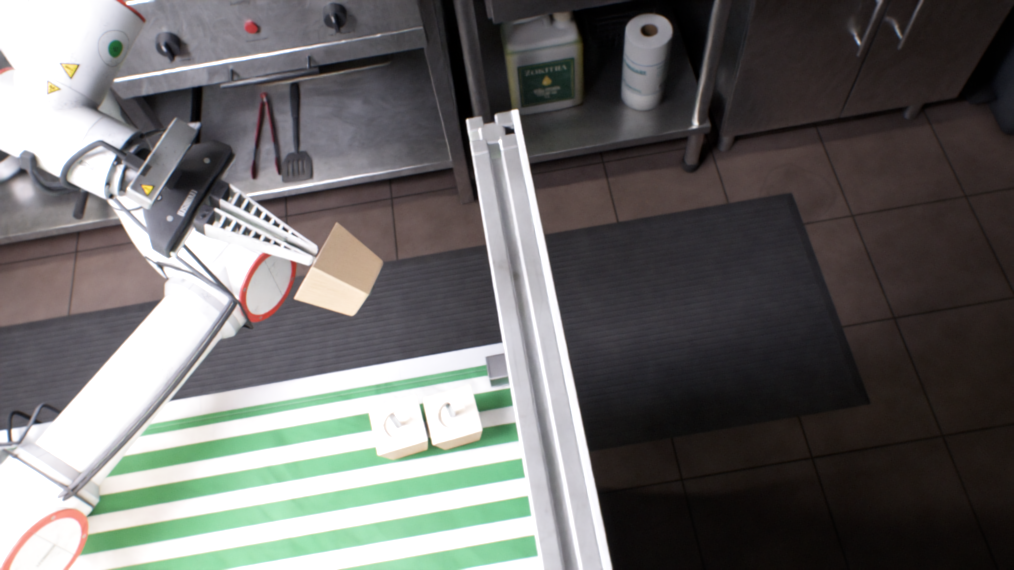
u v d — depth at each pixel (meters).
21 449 0.960
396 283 2.129
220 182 0.845
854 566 1.726
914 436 1.841
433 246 2.178
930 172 2.155
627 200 2.194
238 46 1.594
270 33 1.577
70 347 2.122
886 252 2.058
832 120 2.258
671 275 2.073
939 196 2.120
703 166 2.224
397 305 2.099
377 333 2.065
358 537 1.088
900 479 1.800
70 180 0.816
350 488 1.119
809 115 2.067
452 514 1.091
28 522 0.908
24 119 0.785
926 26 1.837
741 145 2.245
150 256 1.140
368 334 2.067
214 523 1.113
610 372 1.966
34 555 0.924
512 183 0.664
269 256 1.109
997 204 2.095
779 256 2.072
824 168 2.188
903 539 1.743
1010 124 2.151
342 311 0.887
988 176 2.135
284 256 0.863
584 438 0.562
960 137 2.197
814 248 2.081
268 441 1.161
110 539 1.114
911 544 1.737
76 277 2.228
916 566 1.716
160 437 1.177
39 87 0.788
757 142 2.245
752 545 1.762
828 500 1.792
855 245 2.075
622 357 1.981
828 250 2.075
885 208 2.117
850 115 2.093
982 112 2.228
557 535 0.534
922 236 2.071
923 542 1.736
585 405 1.933
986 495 1.770
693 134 2.060
